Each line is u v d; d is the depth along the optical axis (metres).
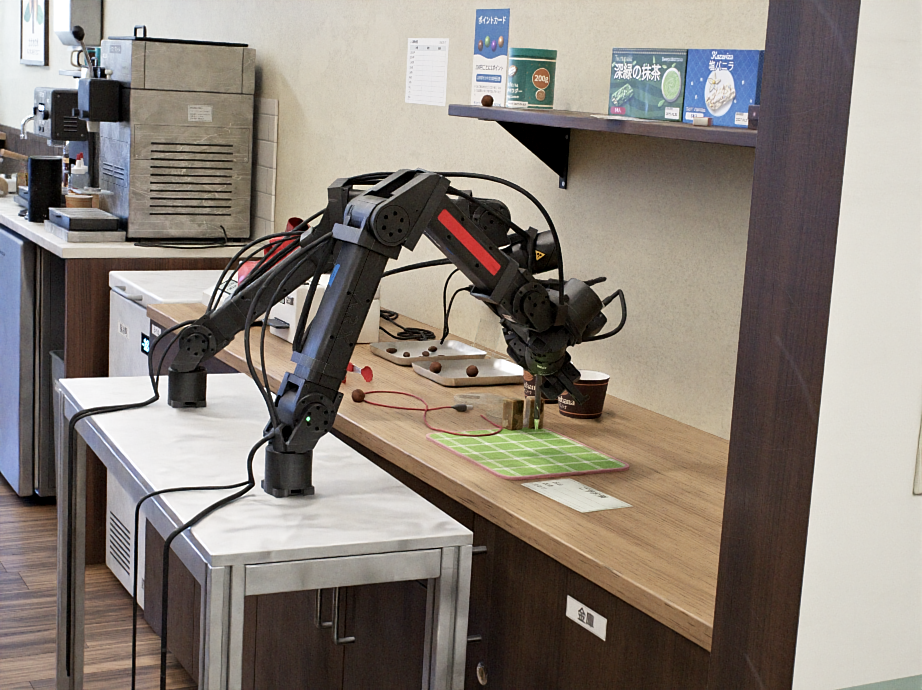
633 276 2.698
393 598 2.336
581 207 2.846
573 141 2.864
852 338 1.374
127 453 2.076
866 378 1.391
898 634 1.471
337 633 2.460
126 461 2.062
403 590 2.303
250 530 1.764
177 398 2.368
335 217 2.299
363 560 1.754
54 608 3.881
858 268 1.363
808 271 1.377
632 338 2.707
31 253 4.577
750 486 1.462
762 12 2.357
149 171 4.208
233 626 1.698
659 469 2.244
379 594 2.383
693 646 1.641
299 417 1.895
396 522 1.828
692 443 2.422
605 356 2.787
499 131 3.120
